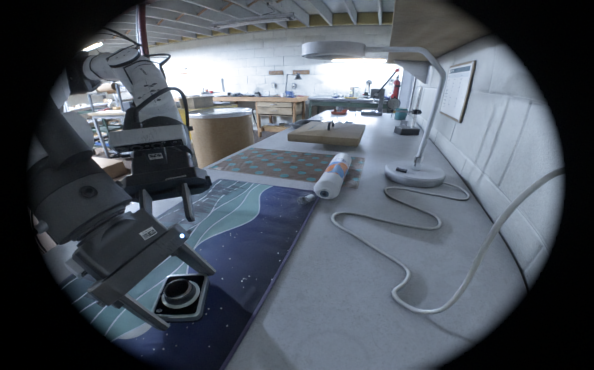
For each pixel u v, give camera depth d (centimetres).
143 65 47.1
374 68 385.5
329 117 162.2
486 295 24.4
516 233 32.0
